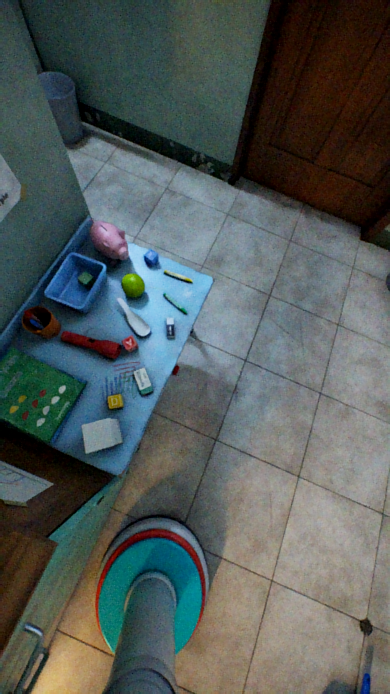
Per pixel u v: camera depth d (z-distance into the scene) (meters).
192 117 1.346
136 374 0.717
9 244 0.605
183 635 0.814
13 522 0.364
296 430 1.191
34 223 0.647
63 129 1.460
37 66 1.376
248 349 1.284
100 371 0.722
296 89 1.158
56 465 0.673
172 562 0.867
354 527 1.097
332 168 1.385
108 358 0.736
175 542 0.898
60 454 0.784
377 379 1.311
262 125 1.326
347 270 1.494
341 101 1.140
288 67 1.102
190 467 1.097
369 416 1.249
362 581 1.042
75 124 1.467
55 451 0.792
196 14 1.013
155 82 1.272
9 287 0.656
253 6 0.939
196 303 0.817
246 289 1.384
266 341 1.307
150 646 0.568
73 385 0.685
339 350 1.336
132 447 0.674
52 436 0.650
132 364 0.738
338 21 0.948
